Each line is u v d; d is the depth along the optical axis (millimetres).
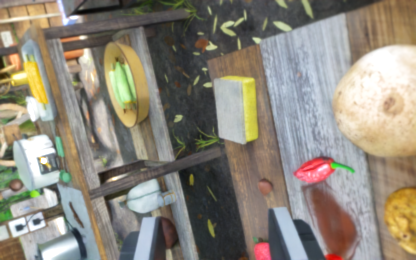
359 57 470
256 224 731
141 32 2063
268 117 625
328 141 542
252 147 678
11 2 3533
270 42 578
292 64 556
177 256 2479
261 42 592
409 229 465
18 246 2367
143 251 145
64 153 1997
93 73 3626
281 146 619
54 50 1862
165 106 2695
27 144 2034
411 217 455
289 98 578
